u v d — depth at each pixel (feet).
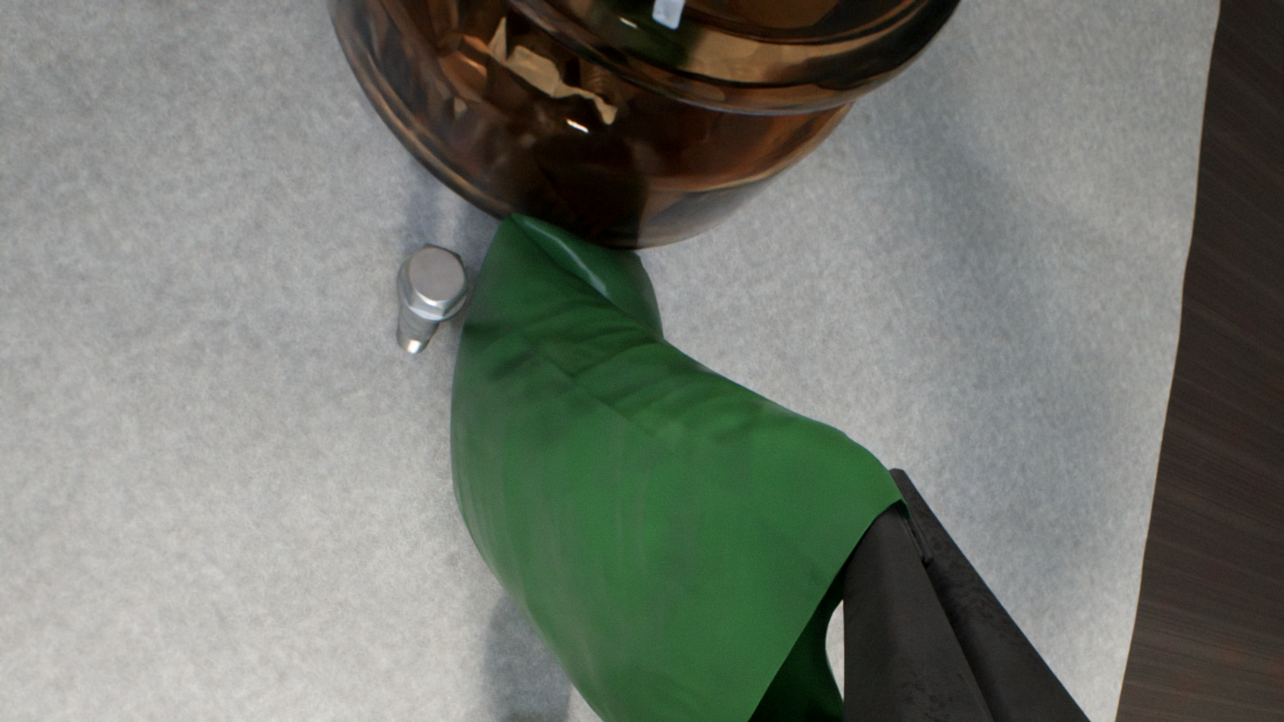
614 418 0.671
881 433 1.263
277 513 0.937
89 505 0.848
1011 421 1.363
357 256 0.926
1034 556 1.427
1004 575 1.404
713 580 0.579
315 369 0.926
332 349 0.931
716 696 0.577
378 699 1.019
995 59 1.247
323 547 0.965
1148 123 1.410
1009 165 1.295
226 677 0.940
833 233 1.181
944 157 1.238
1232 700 1.761
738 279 1.127
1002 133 1.275
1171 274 1.486
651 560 0.617
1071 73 1.318
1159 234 1.455
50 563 0.840
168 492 0.882
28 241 0.787
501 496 0.750
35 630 0.844
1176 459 1.575
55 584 0.845
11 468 0.813
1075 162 1.344
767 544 0.552
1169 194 1.449
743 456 0.577
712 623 0.578
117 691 0.889
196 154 0.836
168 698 0.915
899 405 1.269
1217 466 1.632
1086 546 1.483
